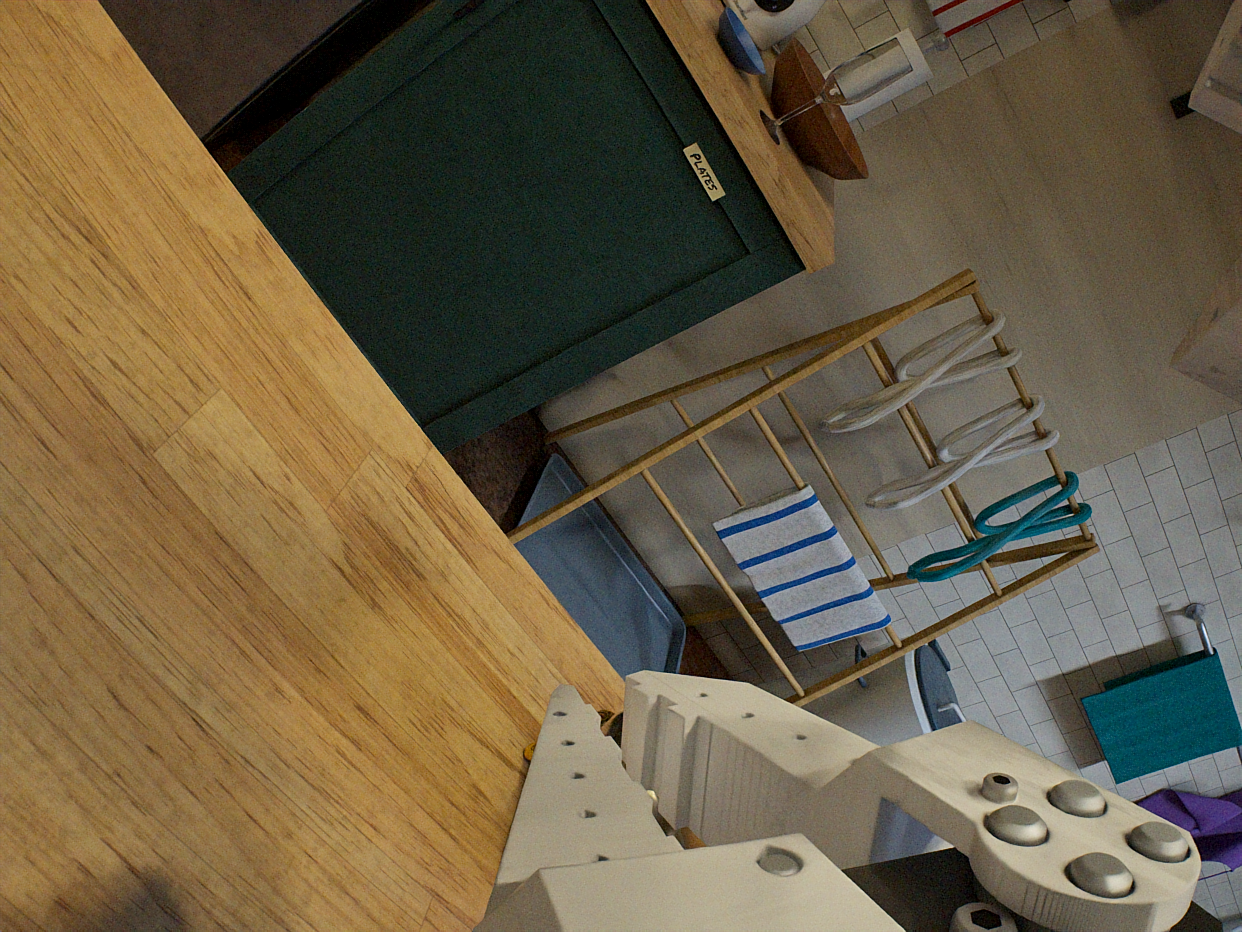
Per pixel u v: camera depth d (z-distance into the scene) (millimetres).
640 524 2491
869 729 2153
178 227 320
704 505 2422
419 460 389
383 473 367
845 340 1757
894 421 2198
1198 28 1621
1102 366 2026
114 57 319
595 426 2251
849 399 2190
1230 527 2171
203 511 286
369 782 300
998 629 2463
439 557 376
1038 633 2446
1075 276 1933
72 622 234
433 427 1673
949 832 92
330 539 329
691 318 1474
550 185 1408
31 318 256
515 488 2163
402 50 1326
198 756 251
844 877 85
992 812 89
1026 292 1974
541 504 2222
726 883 84
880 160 1889
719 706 140
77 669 230
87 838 214
